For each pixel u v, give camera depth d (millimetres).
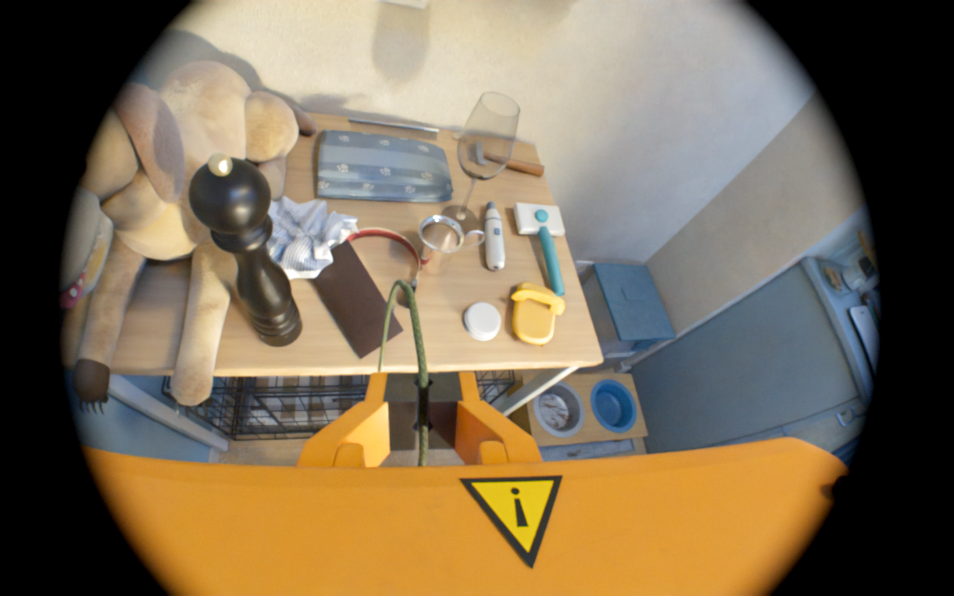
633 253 1330
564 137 842
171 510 50
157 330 425
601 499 61
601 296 1479
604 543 53
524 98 742
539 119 792
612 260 1356
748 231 979
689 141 883
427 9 567
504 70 682
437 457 1187
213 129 445
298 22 549
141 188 305
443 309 557
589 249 1273
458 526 55
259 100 506
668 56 676
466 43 627
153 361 407
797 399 858
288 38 569
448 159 732
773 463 68
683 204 1109
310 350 472
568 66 686
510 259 645
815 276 814
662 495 62
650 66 695
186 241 412
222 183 246
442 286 577
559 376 697
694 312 1170
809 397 826
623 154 906
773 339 935
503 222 686
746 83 732
